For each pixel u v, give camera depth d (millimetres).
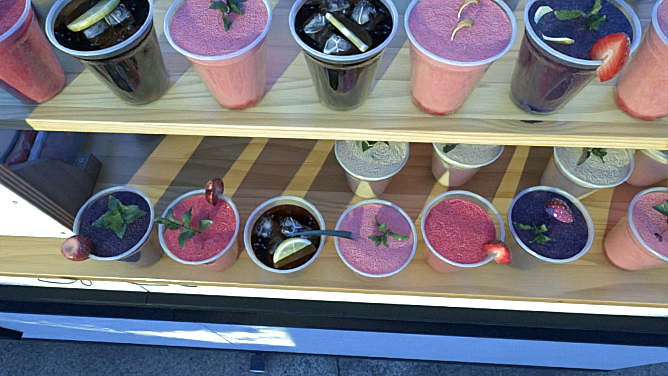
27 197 503
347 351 1224
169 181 649
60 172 569
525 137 437
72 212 597
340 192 633
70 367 1416
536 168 642
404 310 653
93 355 1431
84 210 624
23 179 496
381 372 1384
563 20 377
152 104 463
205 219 523
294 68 479
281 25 509
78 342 1365
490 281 569
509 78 465
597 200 616
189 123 450
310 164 655
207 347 1327
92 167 640
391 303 659
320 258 589
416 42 364
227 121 450
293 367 1398
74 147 681
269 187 640
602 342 747
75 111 461
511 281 568
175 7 528
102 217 486
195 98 465
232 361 1411
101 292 678
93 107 463
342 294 625
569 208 511
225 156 666
